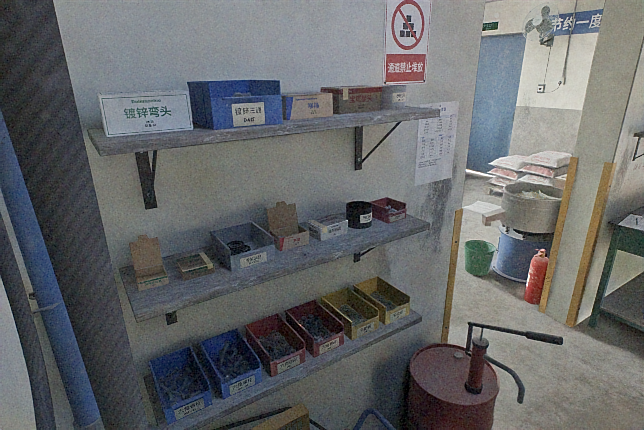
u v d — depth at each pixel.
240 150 1.057
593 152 2.451
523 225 3.232
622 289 2.922
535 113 5.631
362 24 1.149
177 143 0.729
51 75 0.068
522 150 5.906
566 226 2.683
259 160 1.096
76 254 0.085
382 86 1.092
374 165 1.334
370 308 1.275
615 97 2.295
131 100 0.732
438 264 1.699
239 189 1.088
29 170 0.072
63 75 0.070
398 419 1.887
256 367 1.065
